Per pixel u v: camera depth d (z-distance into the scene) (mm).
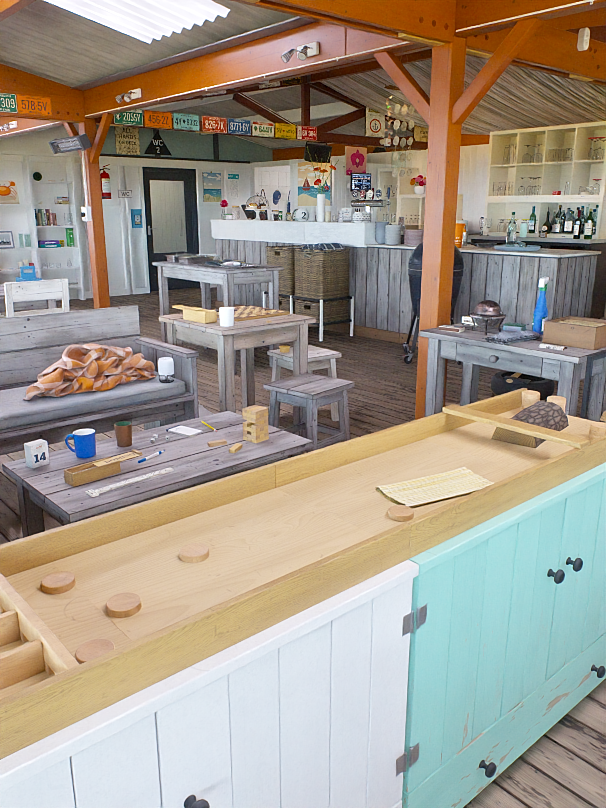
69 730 826
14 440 3205
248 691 1002
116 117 6405
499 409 2038
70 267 10284
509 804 1630
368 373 5865
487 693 1499
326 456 1589
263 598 1005
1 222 9694
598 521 1698
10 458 3878
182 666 930
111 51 5074
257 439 2800
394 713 1269
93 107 6069
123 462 2588
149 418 3657
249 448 2739
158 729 903
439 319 3612
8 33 5051
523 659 1578
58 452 2695
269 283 5910
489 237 8124
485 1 3085
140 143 10778
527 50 3618
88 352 3608
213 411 4771
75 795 840
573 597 1695
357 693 1180
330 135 8132
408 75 3525
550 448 1752
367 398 5099
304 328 3987
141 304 10034
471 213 8915
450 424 1889
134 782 894
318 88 7981
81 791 842
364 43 3648
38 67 5750
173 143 11144
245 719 1010
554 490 1527
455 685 1398
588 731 1858
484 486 1489
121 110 5763
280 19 4017
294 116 9617
